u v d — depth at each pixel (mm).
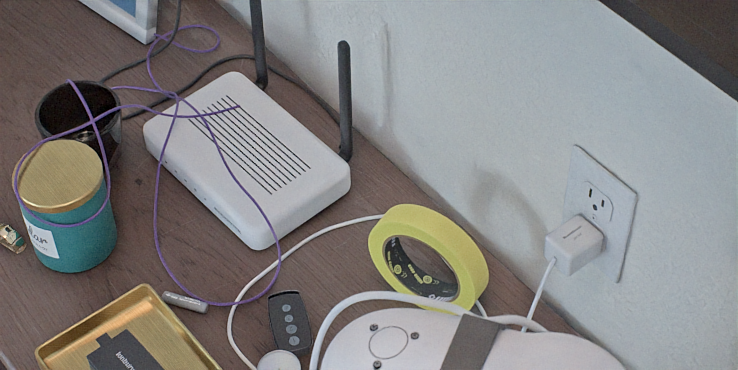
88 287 1243
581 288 1180
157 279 1248
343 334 704
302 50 1407
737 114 897
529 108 1104
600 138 1042
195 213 1299
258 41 1332
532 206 1179
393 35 1231
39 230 1209
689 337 1078
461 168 1251
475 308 1220
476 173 1232
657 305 1093
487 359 665
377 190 1314
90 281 1248
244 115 1335
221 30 1469
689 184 979
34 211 1189
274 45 1459
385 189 1315
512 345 671
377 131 1357
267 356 1169
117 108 1272
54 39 1464
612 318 1162
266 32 1459
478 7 1091
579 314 1205
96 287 1243
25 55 1449
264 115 1335
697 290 1037
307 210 1272
